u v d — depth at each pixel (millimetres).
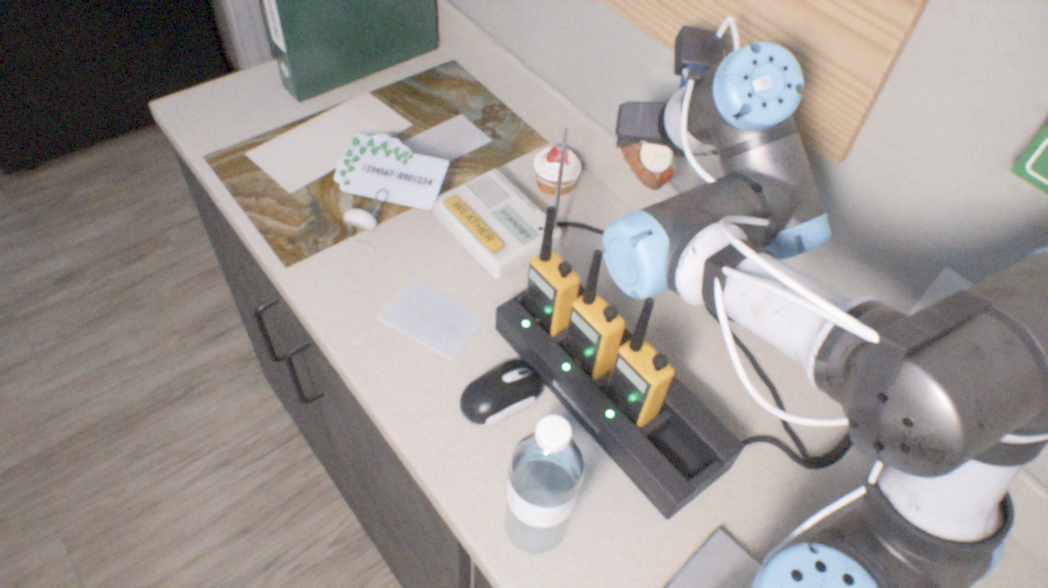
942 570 525
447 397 840
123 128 2334
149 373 1856
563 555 738
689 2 785
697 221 513
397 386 845
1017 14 562
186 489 1677
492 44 1140
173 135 1083
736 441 761
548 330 849
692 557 727
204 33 2297
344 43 1124
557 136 1113
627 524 761
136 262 2071
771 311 451
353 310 908
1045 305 389
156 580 1552
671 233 518
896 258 750
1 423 1748
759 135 558
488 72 1187
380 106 1147
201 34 2293
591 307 772
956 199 670
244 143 1079
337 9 1078
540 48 1069
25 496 1644
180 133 1086
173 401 1812
